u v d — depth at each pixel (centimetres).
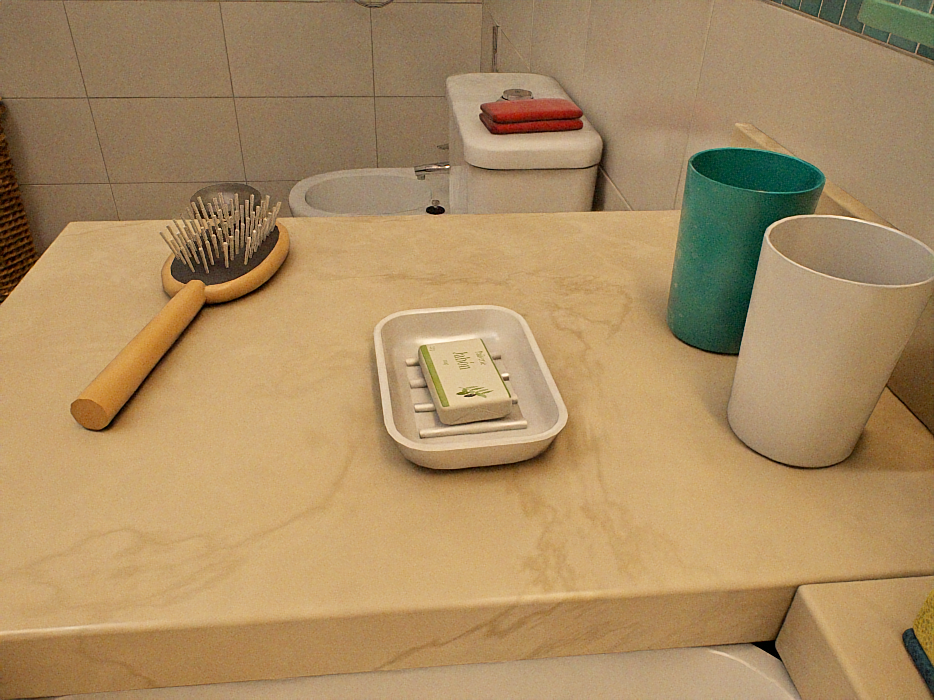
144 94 209.1
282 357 41.1
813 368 31.2
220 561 29.2
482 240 54.2
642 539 30.6
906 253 32.4
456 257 51.8
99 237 53.2
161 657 27.7
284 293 47.1
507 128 91.2
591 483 33.3
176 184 224.4
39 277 48.1
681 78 69.6
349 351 41.7
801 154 49.9
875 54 42.0
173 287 44.9
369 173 194.8
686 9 67.9
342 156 224.7
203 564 29.1
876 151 42.3
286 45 205.6
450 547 30.0
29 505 31.4
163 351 39.8
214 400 37.7
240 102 212.9
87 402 34.4
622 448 35.4
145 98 209.8
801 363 31.3
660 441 35.8
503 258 51.9
